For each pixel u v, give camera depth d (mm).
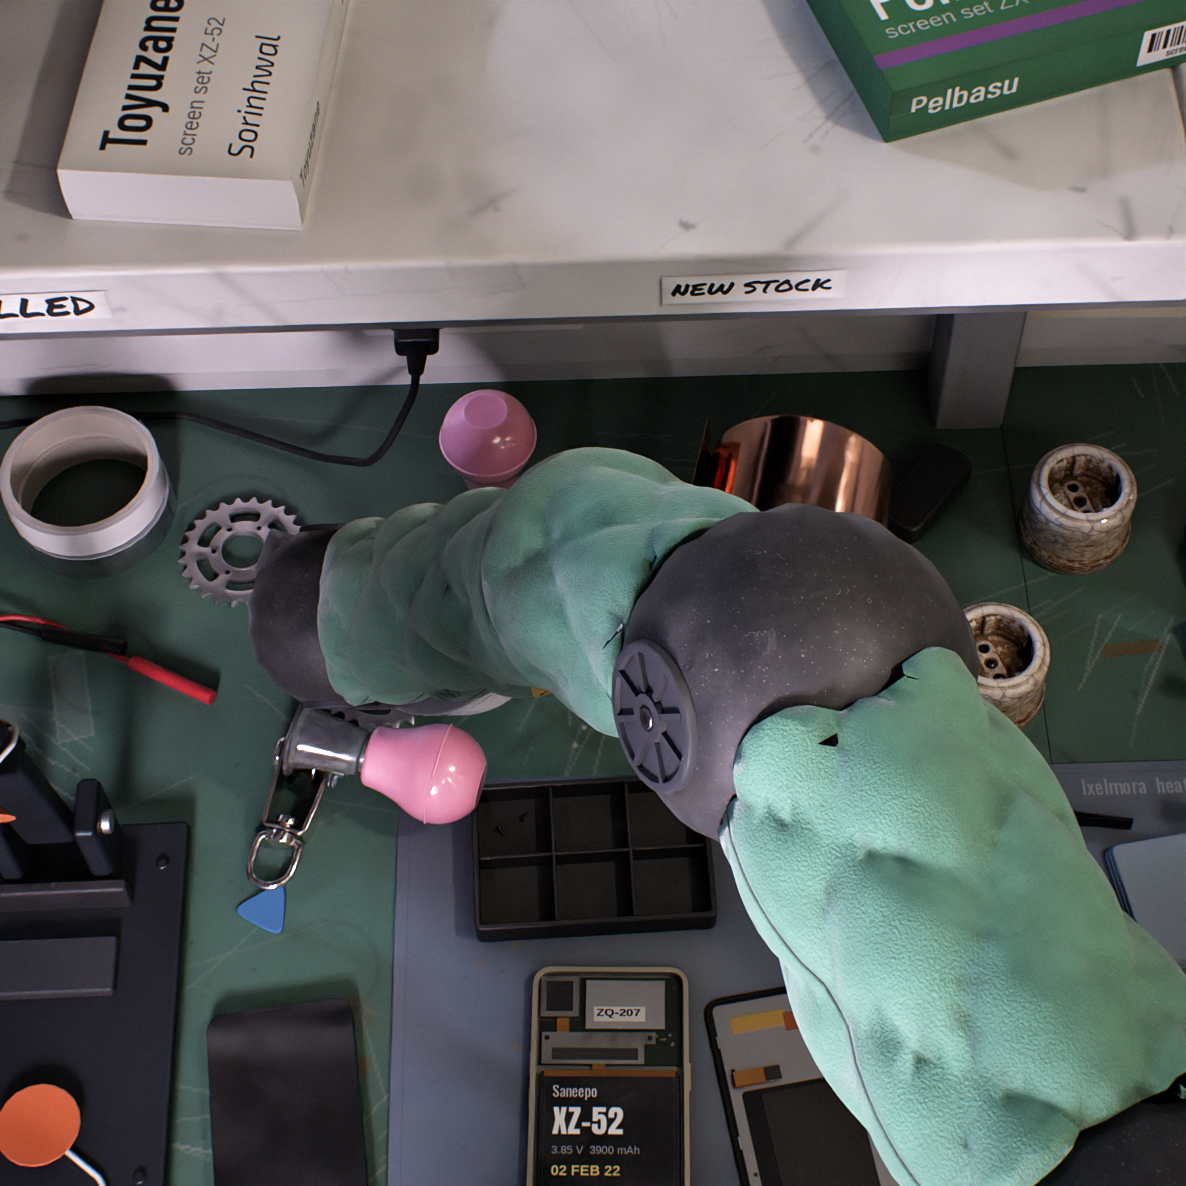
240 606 1231
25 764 1004
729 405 1299
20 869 1105
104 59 858
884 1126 546
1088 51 858
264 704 1197
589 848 1142
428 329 1208
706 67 889
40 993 1089
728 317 886
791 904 572
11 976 1093
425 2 912
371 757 1115
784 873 574
